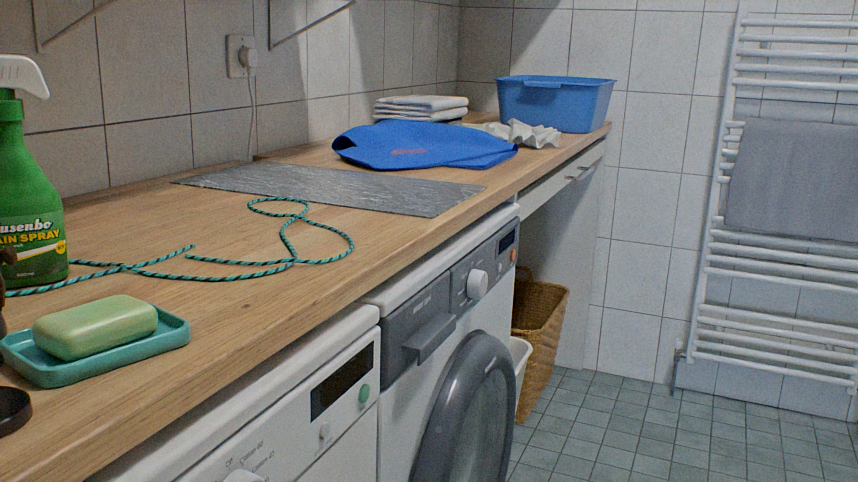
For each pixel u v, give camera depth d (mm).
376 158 1449
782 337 2329
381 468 910
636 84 2314
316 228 959
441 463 1011
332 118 1781
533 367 2159
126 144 1177
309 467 731
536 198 1573
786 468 2046
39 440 452
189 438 550
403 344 907
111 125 1143
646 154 2355
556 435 2174
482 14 2452
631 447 2124
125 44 1147
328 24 1703
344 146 1560
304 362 689
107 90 1126
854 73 1991
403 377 936
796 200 2109
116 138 1156
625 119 2354
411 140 1627
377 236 931
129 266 758
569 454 2077
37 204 694
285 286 738
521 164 1499
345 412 781
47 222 703
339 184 1226
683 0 2202
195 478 551
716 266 2355
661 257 2417
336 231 938
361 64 1881
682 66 2248
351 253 856
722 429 2242
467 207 1108
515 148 1636
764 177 2127
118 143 1161
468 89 2536
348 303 773
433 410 1041
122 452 489
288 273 778
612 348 2563
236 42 1386
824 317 2265
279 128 1575
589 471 1999
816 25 1999
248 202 1088
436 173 1369
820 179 2074
